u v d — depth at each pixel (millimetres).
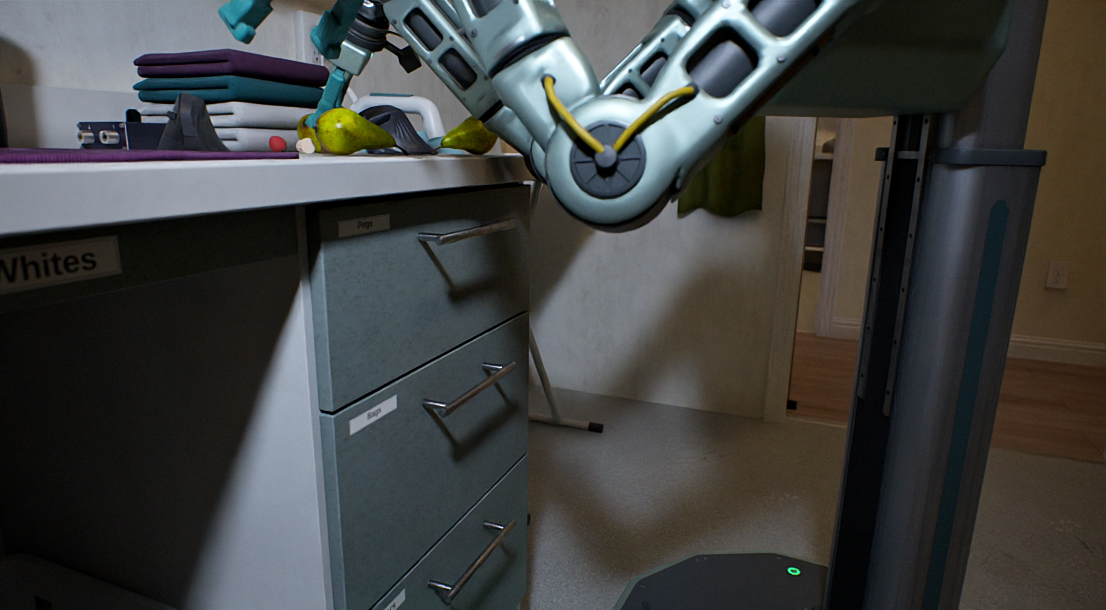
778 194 2191
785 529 1679
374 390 746
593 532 1655
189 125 732
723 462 2036
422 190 742
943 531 763
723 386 2398
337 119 821
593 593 1427
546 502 1792
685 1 851
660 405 2480
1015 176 669
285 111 1048
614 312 2492
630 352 2502
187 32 1161
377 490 759
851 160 3207
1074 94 2844
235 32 575
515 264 1047
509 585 1163
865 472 828
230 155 577
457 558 965
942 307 705
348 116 829
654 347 2463
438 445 879
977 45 574
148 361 743
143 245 481
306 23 1390
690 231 2324
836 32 498
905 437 752
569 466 1997
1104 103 2813
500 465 1073
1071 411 2477
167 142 745
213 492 749
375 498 757
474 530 1008
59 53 970
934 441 736
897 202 760
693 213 2307
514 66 493
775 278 2251
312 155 834
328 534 711
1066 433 2280
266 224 589
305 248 637
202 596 798
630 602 999
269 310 659
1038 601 1416
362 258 691
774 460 2053
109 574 862
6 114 898
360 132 838
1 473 908
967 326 705
